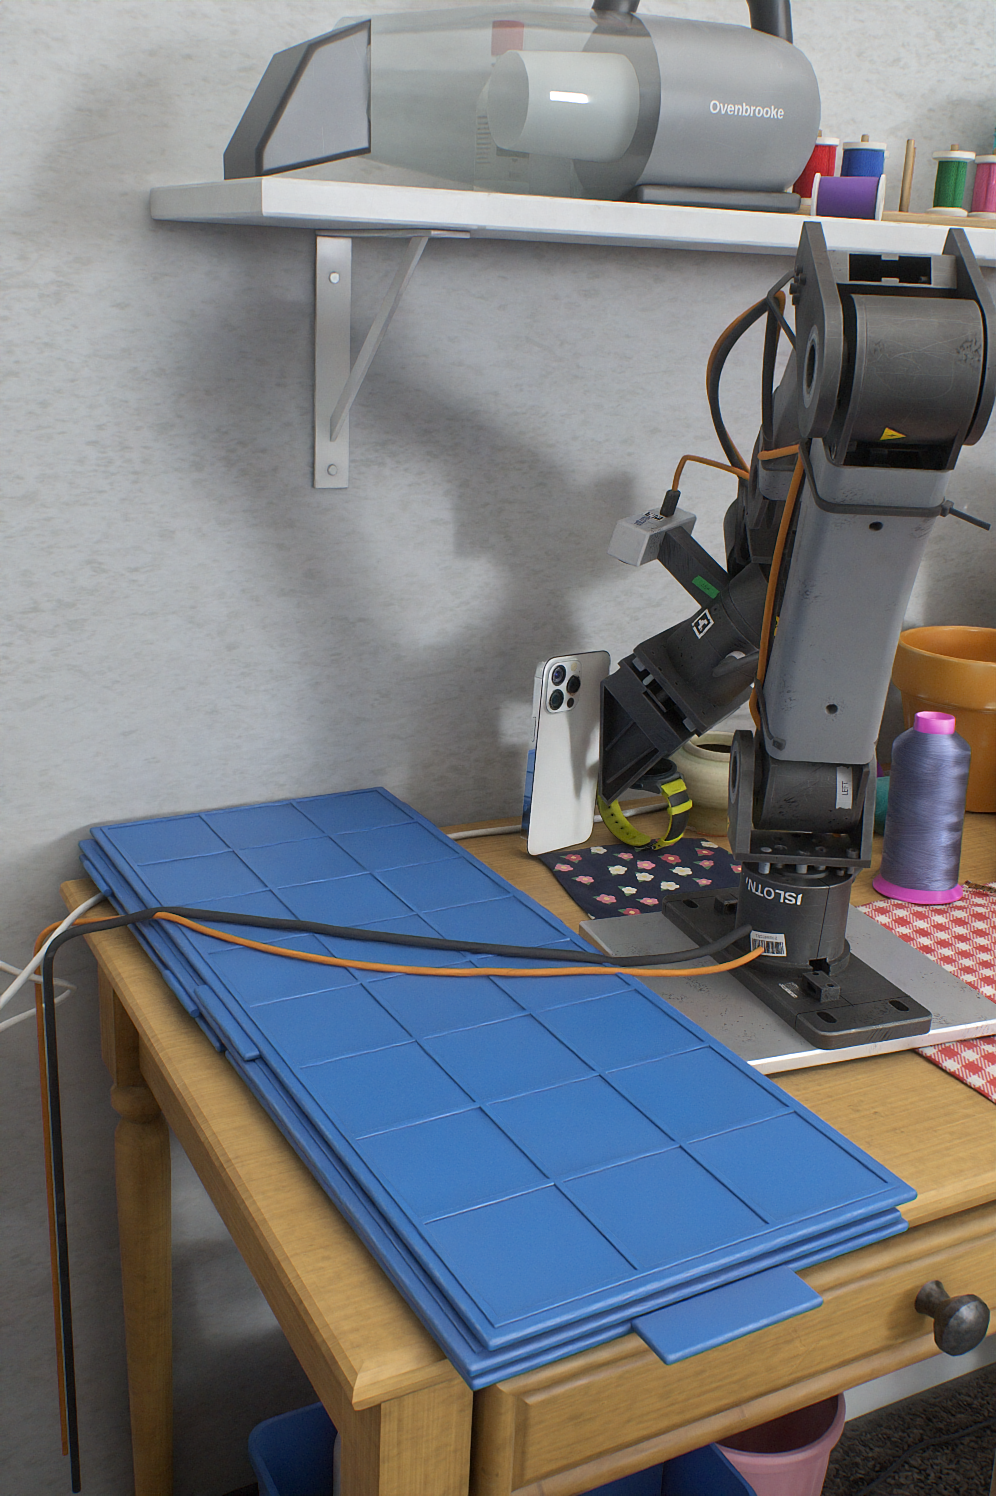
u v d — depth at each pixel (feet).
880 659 2.558
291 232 3.144
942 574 4.309
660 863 3.480
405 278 2.871
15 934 3.321
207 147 3.014
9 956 3.329
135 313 3.045
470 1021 2.557
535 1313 1.862
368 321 3.280
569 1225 2.037
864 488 2.282
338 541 3.402
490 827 3.669
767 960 2.794
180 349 3.108
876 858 3.584
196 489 3.212
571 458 3.622
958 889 3.354
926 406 2.150
